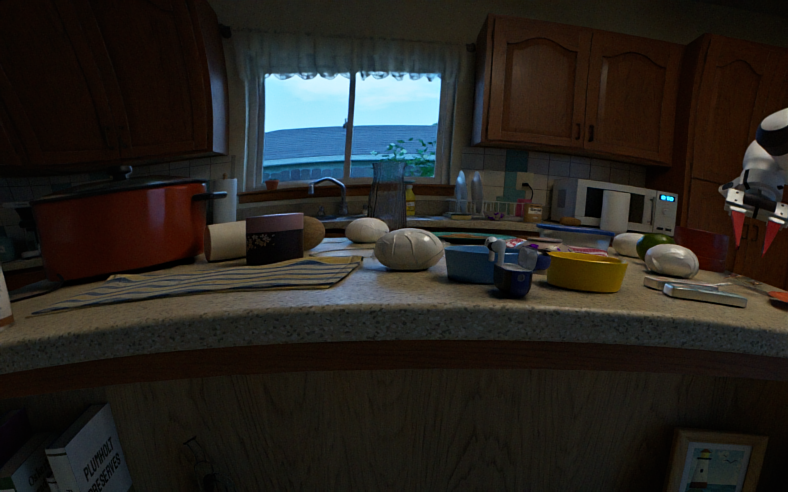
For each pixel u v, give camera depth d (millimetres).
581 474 858
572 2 1828
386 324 452
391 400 737
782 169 772
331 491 817
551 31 1690
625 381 763
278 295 479
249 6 1710
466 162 2363
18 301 622
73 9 1479
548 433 803
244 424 727
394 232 596
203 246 799
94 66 1571
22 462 585
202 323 424
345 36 1785
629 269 787
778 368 552
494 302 463
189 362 467
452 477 830
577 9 1846
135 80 1616
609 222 2142
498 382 741
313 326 444
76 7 1476
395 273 600
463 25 1845
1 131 1651
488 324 464
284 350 476
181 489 776
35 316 485
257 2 1706
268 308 431
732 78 1763
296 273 586
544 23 1681
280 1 1713
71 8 1476
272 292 494
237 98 1934
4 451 582
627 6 1857
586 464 847
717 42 1670
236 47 1762
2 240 2017
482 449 806
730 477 825
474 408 761
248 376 684
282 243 680
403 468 808
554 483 863
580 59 1776
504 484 851
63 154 1735
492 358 510
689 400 796
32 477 604
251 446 750
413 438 779
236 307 435
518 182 2463
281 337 445
